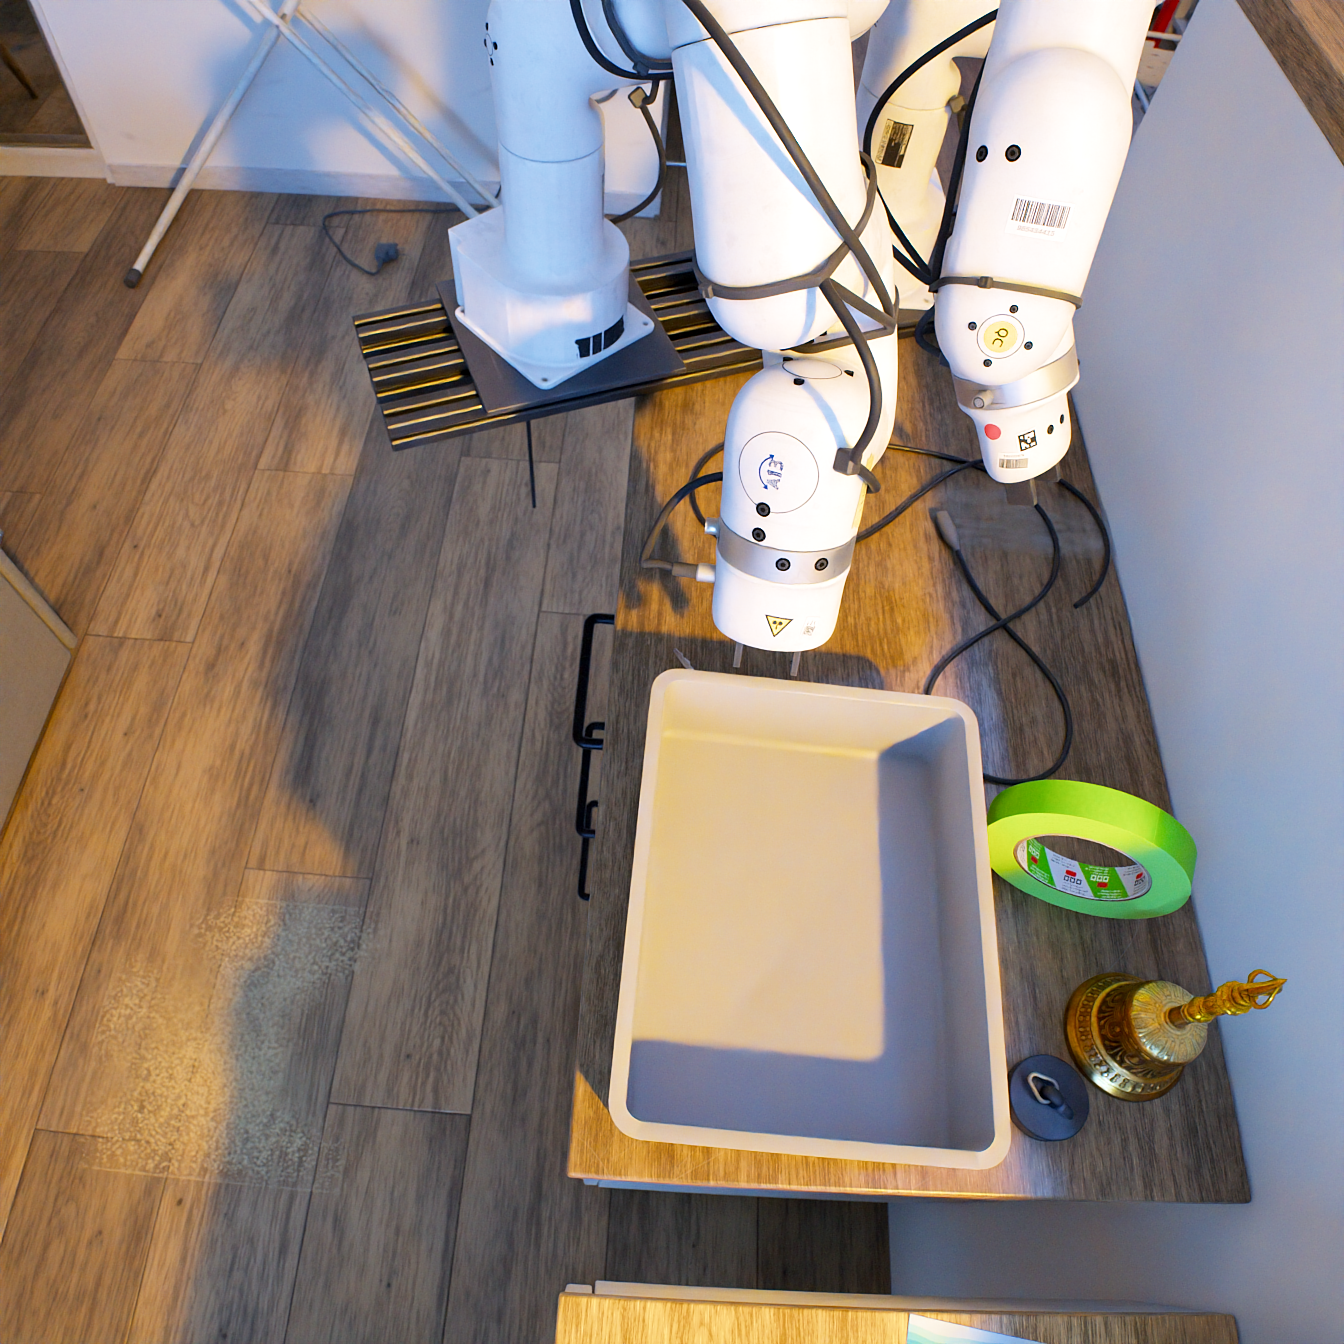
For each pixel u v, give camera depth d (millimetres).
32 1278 1125
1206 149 663
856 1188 527
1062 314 497
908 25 665
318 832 1445
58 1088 1239
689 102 394
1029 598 744
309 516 1750
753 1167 530
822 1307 535
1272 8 582
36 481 1760
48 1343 1091
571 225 697
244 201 2226
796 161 375
